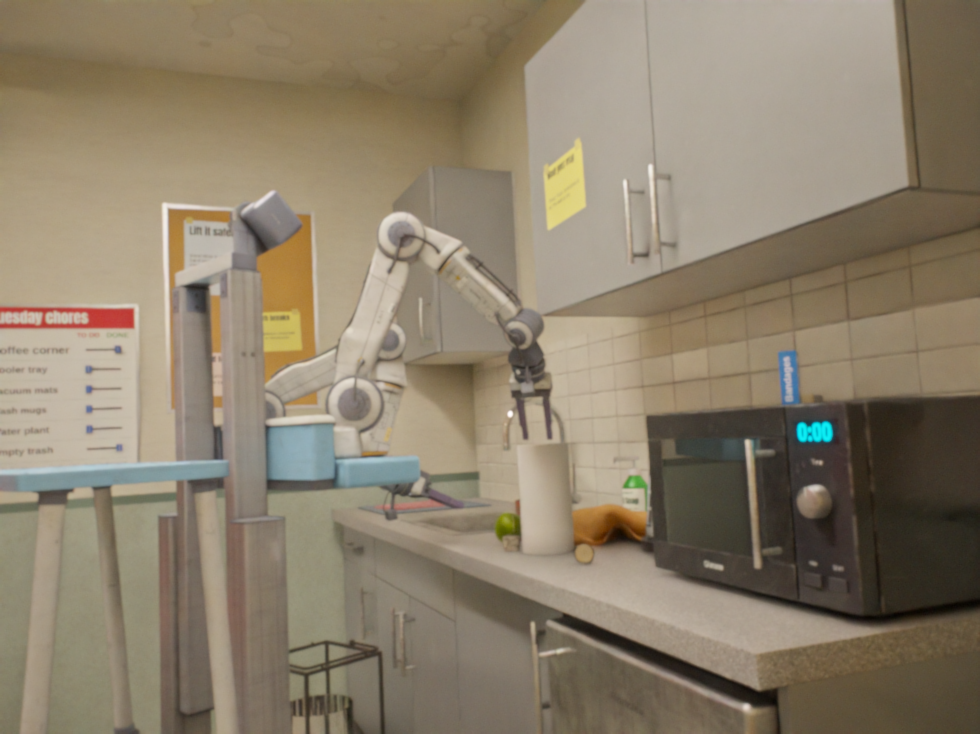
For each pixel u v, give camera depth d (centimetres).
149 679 304.2
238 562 146.0
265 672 145.0
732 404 196.5
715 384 202.3
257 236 172.7
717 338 201.3
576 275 197.5
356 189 347.7
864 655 101.3
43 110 308.2
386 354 196.1
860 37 117.9
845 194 120.8
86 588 299.6
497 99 328.2
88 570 300.3
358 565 303.0
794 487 115.7
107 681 299.4
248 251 167.6
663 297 195.8
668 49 161.1
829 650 99.6
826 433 109.8
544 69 211.6
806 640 100.6
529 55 299.9
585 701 134.4
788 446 116.6
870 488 107.5
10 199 301.8
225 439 152.9
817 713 98.1
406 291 330.2
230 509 151.1
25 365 297.4
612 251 181.9
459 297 301.0
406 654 246.0
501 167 325.6
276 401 185.0
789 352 152.0
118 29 292.6
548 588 146.3
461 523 273.6
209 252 323.3
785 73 131.7
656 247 158.5
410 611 241.4
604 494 253.3
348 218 345.4
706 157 150.7
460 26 301.4
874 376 157.8
